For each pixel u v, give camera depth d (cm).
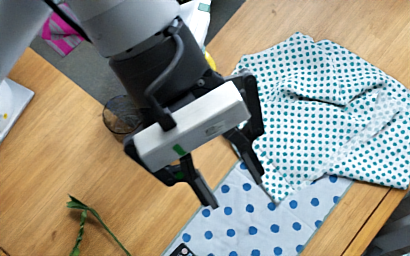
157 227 105.1
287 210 105.4
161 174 55.5
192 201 106.3
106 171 108.3
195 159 108.5
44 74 114.0
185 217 105.5
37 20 54.7
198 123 46.5
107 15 47.4
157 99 50.6
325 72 110.0
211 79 53.1
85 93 112.7
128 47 48.4
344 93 109.7
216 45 115.0
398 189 106.6
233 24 116.2
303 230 104.4
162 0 48.6
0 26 51.9
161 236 104.7
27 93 111.7
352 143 108.1
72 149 109.6
